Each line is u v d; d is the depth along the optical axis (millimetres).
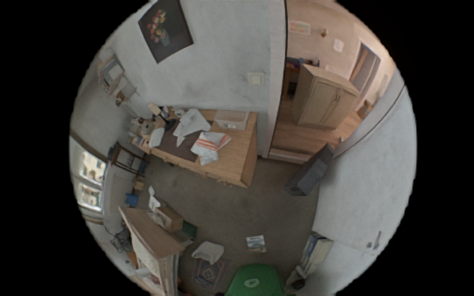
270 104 571
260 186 1226
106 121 591
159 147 641
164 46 244
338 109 977
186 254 780
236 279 414
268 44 259
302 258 599
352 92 633
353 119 1467
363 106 1214
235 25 193
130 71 329
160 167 1550
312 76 763
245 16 146
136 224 477
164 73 446
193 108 735
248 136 571
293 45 1082
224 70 431
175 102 746
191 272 566
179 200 1236
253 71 408
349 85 663
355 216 300
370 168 312
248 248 846
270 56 311
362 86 963
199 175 1395
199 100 685
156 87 573
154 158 1676
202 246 753
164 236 646
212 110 722
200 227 1031
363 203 279
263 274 450
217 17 150
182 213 1137
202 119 674
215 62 388
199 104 728
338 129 1418
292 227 906
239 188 1249
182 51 311
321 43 747
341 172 696
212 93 602
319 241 546
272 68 360
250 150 681
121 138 1052
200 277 505
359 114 1433
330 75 759
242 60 362
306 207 993
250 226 1000
